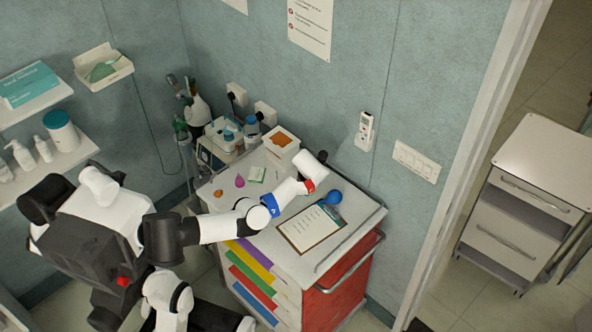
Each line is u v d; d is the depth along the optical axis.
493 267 2.737
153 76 2.485
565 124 3.601
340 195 1.961
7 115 1.848
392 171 1.861
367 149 1.847
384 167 1.884
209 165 2.480
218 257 2.391
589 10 4.536
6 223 2.333
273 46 1.966
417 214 1.900
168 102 2.658
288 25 1.814
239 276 2.260
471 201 3.174
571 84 3.882
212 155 2.427
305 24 1.741
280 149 2.003
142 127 2.622
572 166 2.205
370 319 2.681
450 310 2.705
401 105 1.625
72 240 1.418
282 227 1.927
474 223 2.576
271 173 2.111
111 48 2.221
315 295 1.960
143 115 2.580
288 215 1.968
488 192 2.460
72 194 1.555
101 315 1.660
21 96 1.864
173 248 1.445
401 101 1.614
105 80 2.104
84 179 1.451
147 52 2.377
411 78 1.525
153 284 1.789
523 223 2.349
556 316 2.670
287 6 1.757
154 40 2.367
